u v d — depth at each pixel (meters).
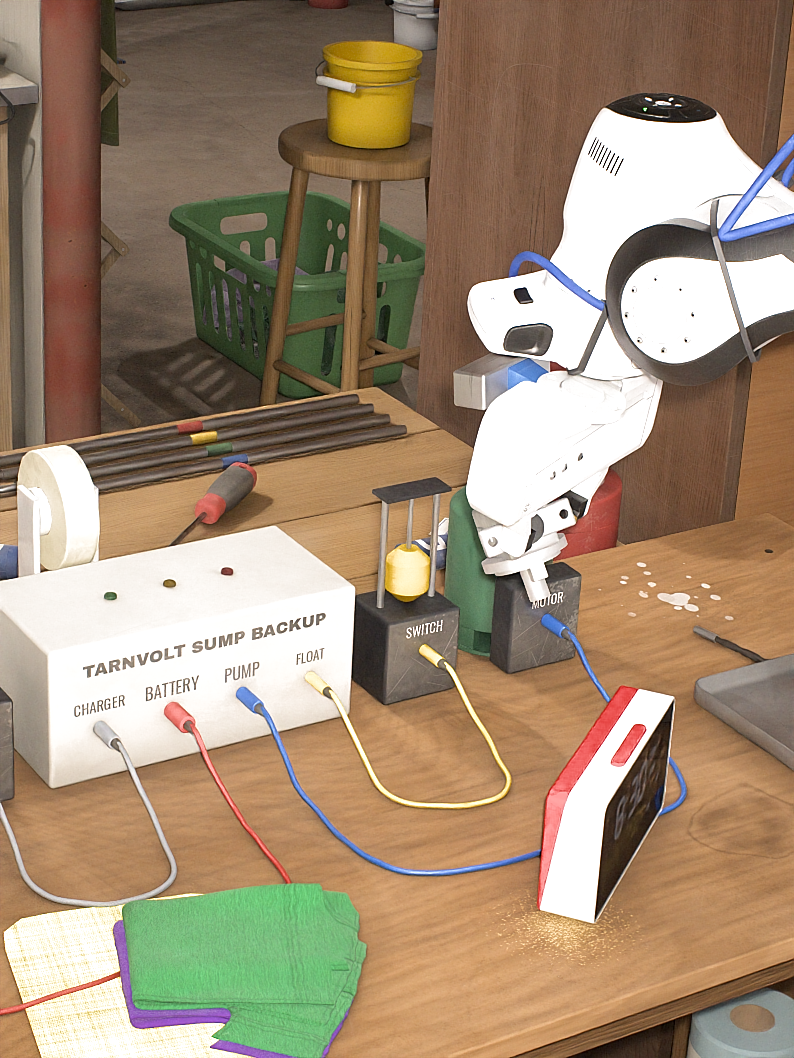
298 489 2.525
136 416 4.699
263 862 1.717
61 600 1.823
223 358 5.088
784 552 2.248
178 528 2.421
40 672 1.764
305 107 7.015
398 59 4.407
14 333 3.954
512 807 1.803
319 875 1.705
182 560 1.898
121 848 1.724
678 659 2.038
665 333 1.433
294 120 6.876
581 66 2.427
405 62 4.277
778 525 2.304
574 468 1.631
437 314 2.747
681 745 1.902
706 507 2.382
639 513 2.480
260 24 7.971
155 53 7.531
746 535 2.279
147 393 4.883
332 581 1.877
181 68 7.370
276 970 1.566
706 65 2.259
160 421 4.749
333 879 1.701
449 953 1.625
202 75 7.303
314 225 5.258
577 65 2.433
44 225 3.732
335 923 1.632
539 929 1.656
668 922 1.672
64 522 2.028
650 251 1.433
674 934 1.659
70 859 1.707
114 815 1.764
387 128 4.325
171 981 1.547
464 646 2.031
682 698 1.974
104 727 1.781
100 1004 1.549
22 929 1.622
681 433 2.395
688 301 1.421
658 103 1.528
